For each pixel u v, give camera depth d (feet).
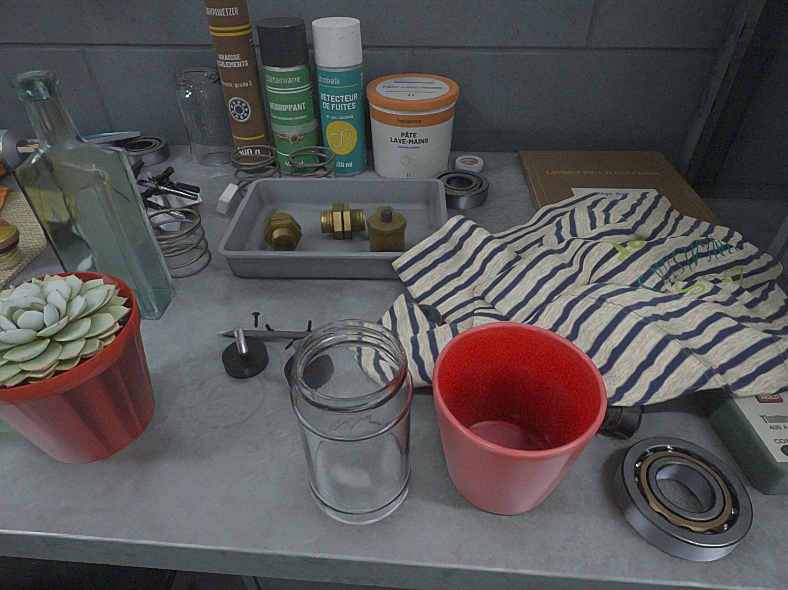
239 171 2.315
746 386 1.250
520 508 1.089
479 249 1.726
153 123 2.724
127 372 1.165
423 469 1.219
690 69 2.350
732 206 2.644
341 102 2.227
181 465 1.234
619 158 2.471
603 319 1.330
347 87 2.193
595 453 1.248
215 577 3.103
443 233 1.719
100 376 1.087
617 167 2.393
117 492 1.181
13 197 2.288
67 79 2.609
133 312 1.153
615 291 1.414
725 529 1.044
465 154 2.637
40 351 1.018
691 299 1.426
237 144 2.412
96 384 1.089
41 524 1.123
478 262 1.730
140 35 2.444
